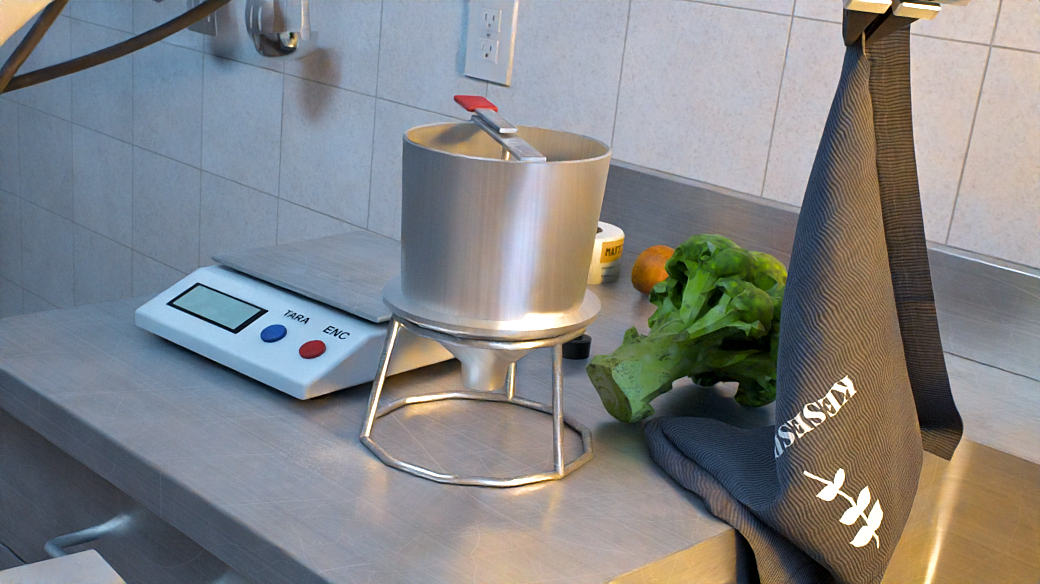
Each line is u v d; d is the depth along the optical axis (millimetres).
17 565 1138
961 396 1119
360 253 1178
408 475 891
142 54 2153
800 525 850
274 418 963
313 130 1871
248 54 1948
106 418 941
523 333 855
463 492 873
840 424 849
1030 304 1163
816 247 850
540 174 826
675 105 1420
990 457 1024
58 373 1012
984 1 1166
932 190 1231
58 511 1061
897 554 1034
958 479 1043
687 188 1402
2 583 695
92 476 1008
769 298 994
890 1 800
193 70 2057
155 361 1051
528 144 859
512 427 981
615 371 980
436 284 864
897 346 893
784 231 1326
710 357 1020
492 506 857
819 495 848
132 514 974
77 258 2433
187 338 1061
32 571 709
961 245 1221
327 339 1015
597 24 1476
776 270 1015
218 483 858
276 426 950
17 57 449
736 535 860
